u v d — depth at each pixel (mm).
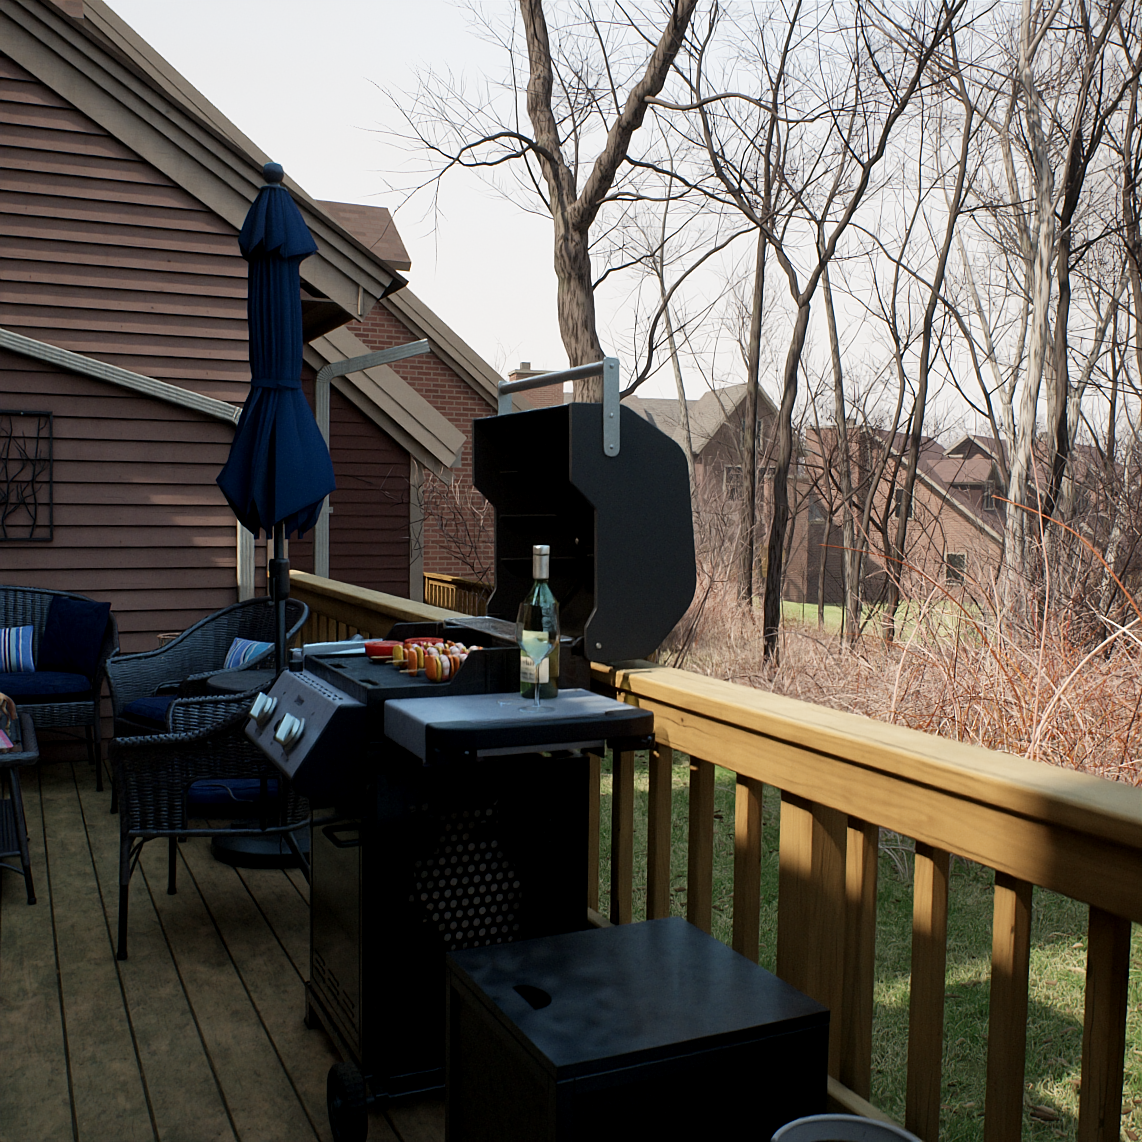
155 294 5705
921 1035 1761
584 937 2069
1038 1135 3048
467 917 2448
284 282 4130
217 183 5766
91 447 5615
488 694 2412
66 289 5534
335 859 2573
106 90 5512
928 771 1670
